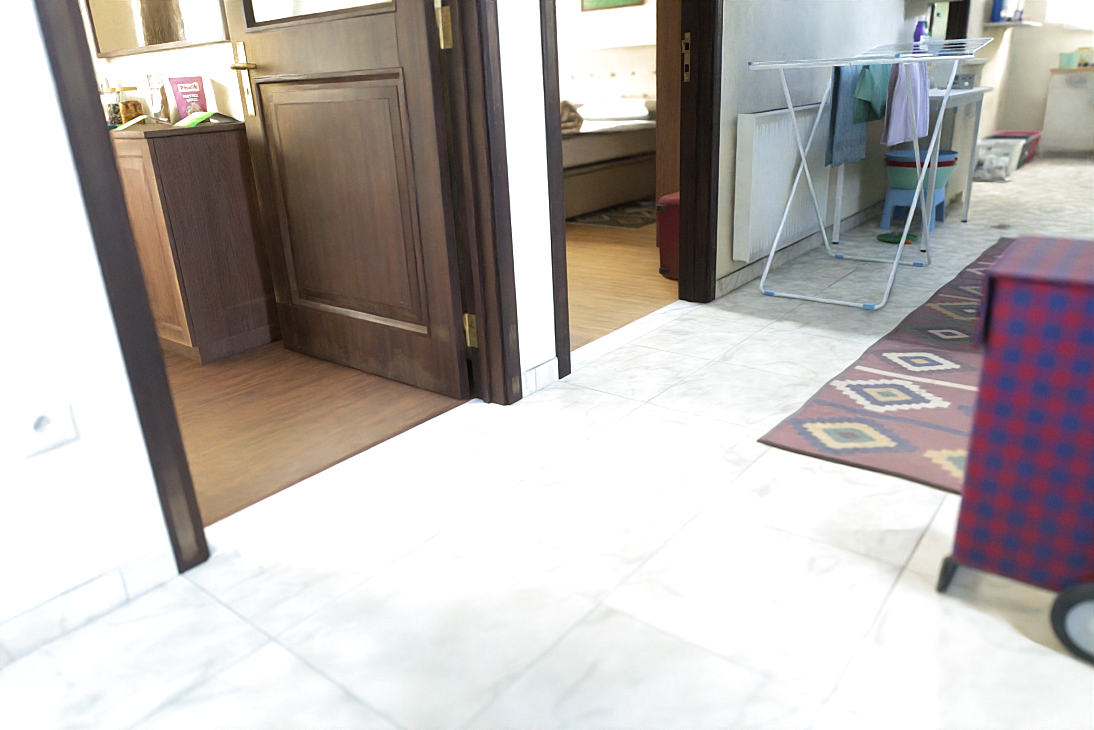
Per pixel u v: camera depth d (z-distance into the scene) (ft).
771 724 3.748
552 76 7.166
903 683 3.948
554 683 4.079
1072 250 4.074
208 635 4.574
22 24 3.931
